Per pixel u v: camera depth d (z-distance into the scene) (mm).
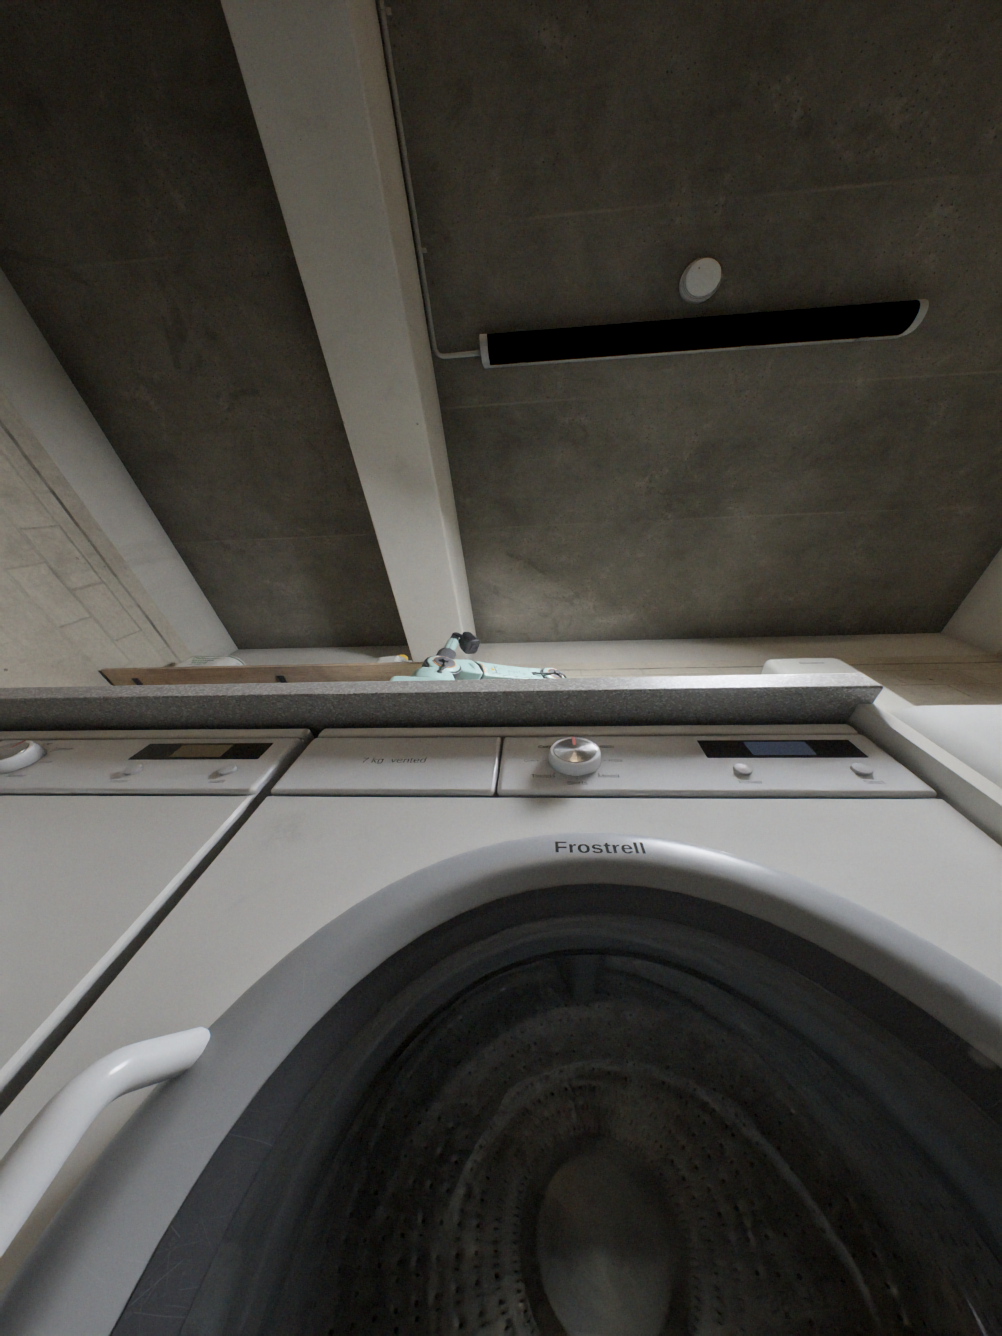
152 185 1091
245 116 1011
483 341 1207
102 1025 229
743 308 1193
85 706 512
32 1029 229
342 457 1498
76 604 1373
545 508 1582
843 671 1217
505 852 277
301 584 1844
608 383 1322
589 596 1818
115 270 1202
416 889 254
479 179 1059
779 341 1195
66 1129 141
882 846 310
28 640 1242
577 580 1771
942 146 993
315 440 1466
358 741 465
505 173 1051
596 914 254
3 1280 155
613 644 1920
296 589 1862
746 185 1045
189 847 341
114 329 1290
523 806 365
